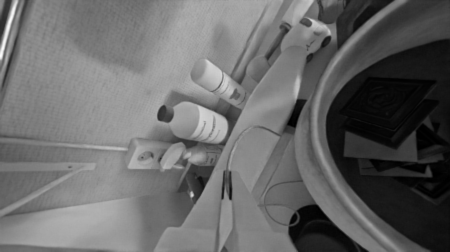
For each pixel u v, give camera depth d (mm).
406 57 218
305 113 229
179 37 346
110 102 311
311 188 210
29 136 255
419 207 226
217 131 359
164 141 440
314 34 349
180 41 351
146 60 322
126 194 431
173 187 551
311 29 346
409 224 214
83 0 232
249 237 54
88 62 264
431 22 123
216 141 383
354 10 210
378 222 96
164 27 318
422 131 195
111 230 338
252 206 78
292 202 357
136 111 353
